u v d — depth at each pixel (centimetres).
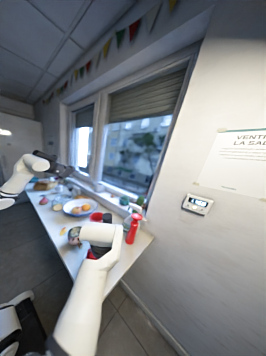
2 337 35.6
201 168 44.9
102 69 74.2
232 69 35.5
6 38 79.3
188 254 53.4
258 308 39.5
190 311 56.9
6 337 36.5
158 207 60.7
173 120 58.4
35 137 185.3
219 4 35.4
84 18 61.9
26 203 208.3
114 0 53.3
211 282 48.4
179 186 51.7
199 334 55.5
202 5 38.0
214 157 41.5
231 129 37.6
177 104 56.0
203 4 37.8
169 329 67.8
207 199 43.4
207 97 40.5
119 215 84.3
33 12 61.8
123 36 60.1
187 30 44.0
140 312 79.9
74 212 75.1
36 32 72.6
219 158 40.6
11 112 189.1
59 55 88.7
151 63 61.3
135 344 66.1
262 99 32.4
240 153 36.8
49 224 65.9
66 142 149.8
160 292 68.3
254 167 35.2
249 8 31.7
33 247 120.9
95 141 105.3
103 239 28.3
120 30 59.9
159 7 45.9
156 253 66.1
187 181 49.1
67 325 16.2
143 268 75.2
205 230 47.1
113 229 29.8
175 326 64.5
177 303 61.4
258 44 31.5
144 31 52.2
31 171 50.2
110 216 34.6
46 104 159.2
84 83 90.2
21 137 172.8
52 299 81.5
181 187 51.1
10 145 167.2
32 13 62.4
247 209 37.8
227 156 39.0
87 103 104.3
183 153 48.5
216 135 40.4
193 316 56.2
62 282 92.4
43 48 84.0
